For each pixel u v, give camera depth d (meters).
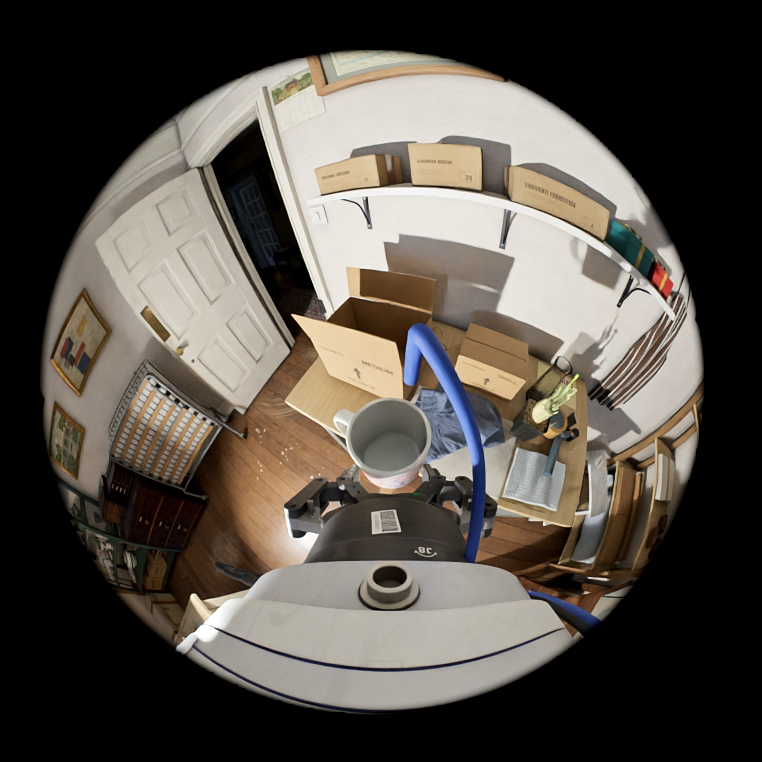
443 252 0.588
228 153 1.238
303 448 1.514
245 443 1.595
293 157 0.425
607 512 0.480
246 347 1.596
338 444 1.499
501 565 0.808
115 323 0.549
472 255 0.540
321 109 0.209
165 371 1.074
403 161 0.364
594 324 0.403
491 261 0.518
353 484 0.140
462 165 0.231
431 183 0.301
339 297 1.056
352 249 0.757
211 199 0.731
